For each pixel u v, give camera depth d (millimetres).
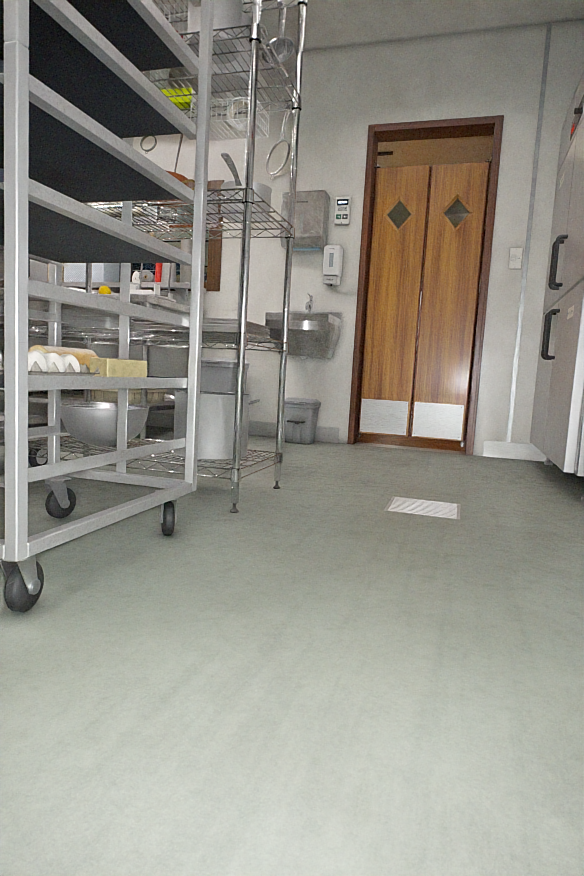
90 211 1027
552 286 2718
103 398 3499
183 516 1676
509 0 3000
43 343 4353
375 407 3709
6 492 885
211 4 1344
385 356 3661
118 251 1306
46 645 874
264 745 668
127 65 1095
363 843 536
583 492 2437
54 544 974
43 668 808
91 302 1052
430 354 3577
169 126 1337
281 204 3587
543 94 3207
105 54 1037
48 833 527
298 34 1972
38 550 937
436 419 3602
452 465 3016
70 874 486
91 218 1032
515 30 3221
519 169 3280
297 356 3719
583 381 2143
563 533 1726
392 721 729
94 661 835
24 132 833
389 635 973
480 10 3093
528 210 3286
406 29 3297
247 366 3760
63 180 1298
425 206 3505
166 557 1308
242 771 623
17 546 891
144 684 782
